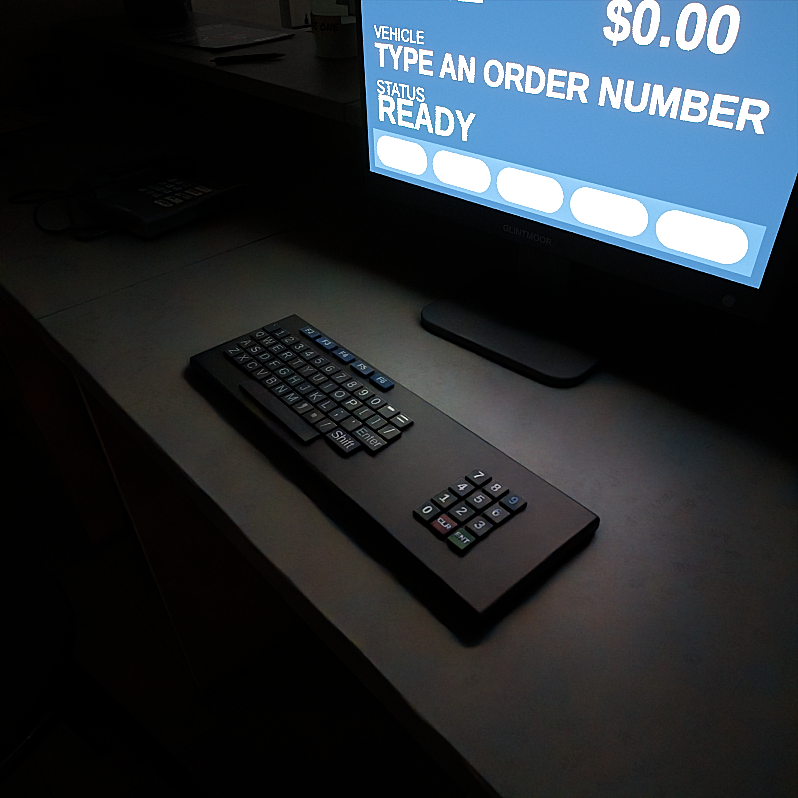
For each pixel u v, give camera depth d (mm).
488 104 668
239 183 1108
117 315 839
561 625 473
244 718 1365
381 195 837
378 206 1101
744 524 541
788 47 475
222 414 674
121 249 995
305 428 619
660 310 812
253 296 868
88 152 1377
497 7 614
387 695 449
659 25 527
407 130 757
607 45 561
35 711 691
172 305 855
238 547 573
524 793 386
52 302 871
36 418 1473
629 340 751
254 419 646
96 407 936
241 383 679
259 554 534
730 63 505
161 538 1125
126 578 1653
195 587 1235
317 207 1105
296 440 613
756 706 423
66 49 1782
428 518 528
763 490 571
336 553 529
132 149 1385
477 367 727
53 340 801
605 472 593
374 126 790
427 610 485
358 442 602
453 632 471
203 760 1301
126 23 1694
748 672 441
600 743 407
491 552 504
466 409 670
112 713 861
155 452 652
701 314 802
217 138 1430
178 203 1039
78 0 1752
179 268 942
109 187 1066
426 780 1261
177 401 693
